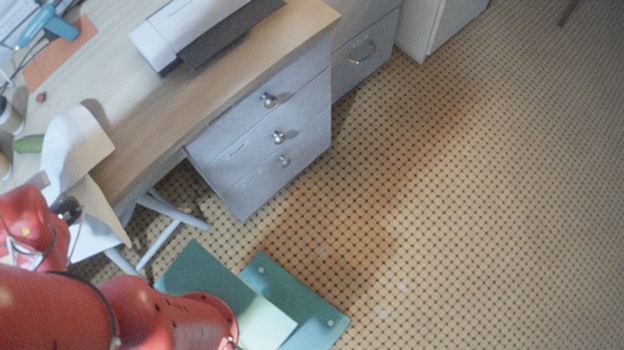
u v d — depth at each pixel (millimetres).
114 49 822
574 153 1519
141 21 849
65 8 890
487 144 1533
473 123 1565
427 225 1425
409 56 1678
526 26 1759
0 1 717
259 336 595
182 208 1453
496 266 1367
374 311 1323
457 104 1595
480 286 1343
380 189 1473
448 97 1607
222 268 633
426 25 1448
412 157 1516
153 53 725
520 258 1374
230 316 597
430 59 1673
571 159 1510
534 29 1754
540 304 1309
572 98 1615
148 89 779
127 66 802
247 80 780
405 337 1289
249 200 1283
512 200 1452
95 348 226
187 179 1492
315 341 1277
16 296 159
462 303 1325
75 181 639
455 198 1458
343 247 1402
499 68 1662
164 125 748
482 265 1370
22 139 704
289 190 1475
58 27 771
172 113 757
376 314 1319
